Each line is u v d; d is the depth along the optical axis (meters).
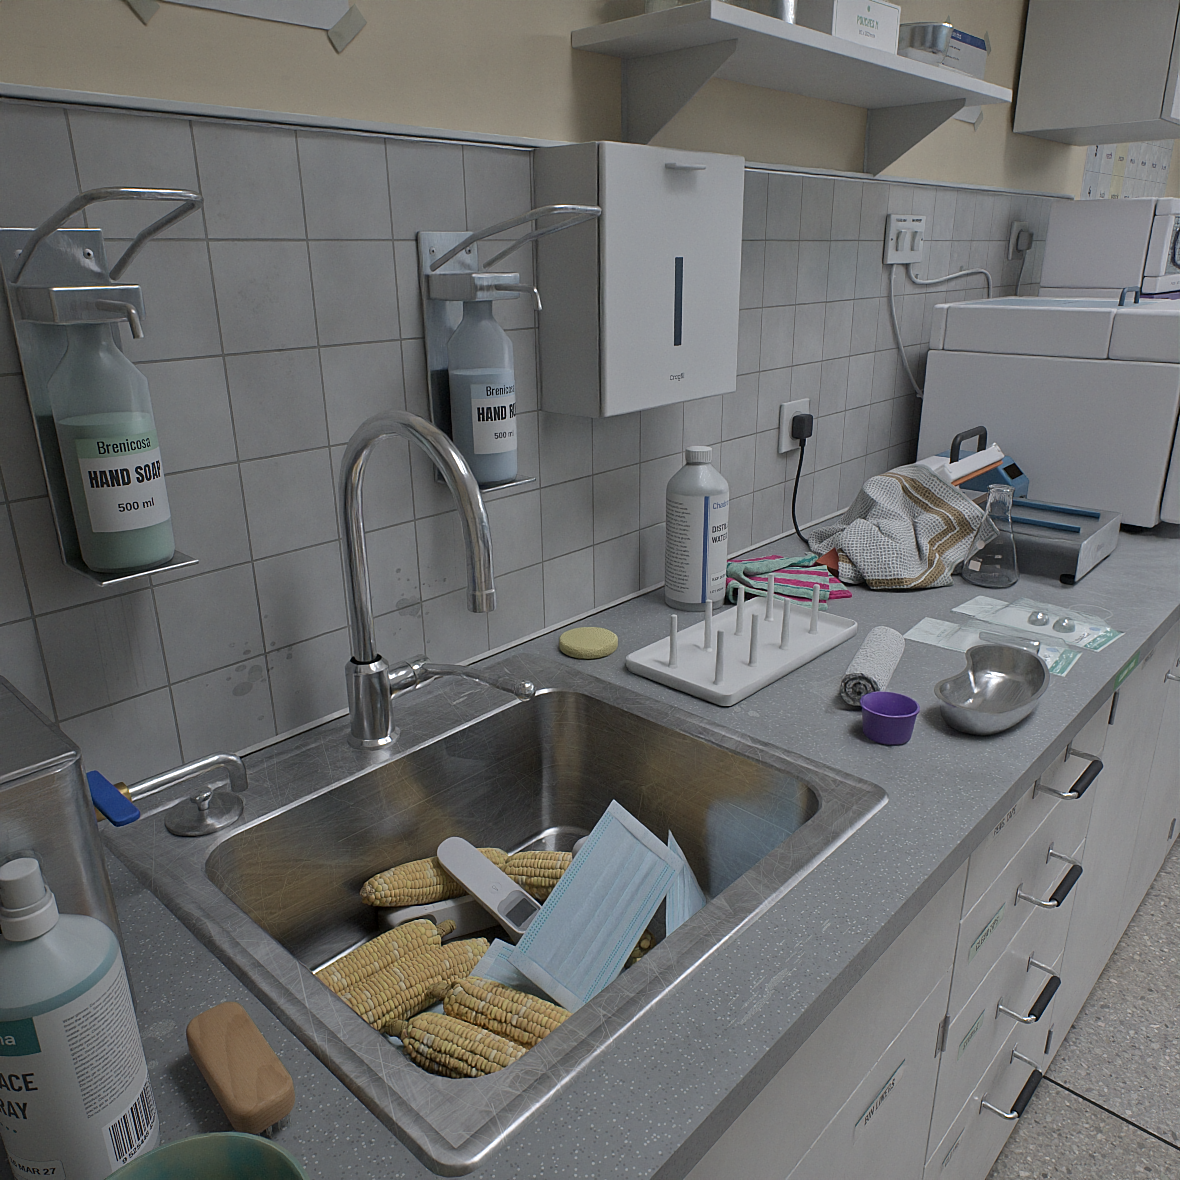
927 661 1.164
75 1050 0.472
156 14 0.767
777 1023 0.622
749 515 1.586
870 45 1.273
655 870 0.894
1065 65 1.917
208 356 0.851
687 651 1.194
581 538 1.283
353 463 0.870
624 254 1.063
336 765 0.941
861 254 1.670
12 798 0.520
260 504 0.921
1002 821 1.007
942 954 0.953
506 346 1.042
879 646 1.090
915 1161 1.056
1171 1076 1.651
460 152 1.002
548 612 1.267
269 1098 0.532
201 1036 0.574
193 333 0.837
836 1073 0.796
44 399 0.755
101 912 0.575
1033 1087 1.263
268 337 0.889
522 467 1.172
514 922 0.921
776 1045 0.609
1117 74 1.861
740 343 1.457
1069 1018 1.612
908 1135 1.010
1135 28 1.822
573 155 1.035
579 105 1.121
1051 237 2.061
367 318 0.963
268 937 0.704
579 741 1.112
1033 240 2.253
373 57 0.914
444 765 1.006
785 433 1.596
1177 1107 1.591
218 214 0.830
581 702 1.098
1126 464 1.636
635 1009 0.630
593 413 1.113
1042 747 0.960
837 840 0.808
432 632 1.122
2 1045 0.458
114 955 0.493
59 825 0.543
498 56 1.021
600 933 0.853
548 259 1.099
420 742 0.983
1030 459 1.744
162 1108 0.566
